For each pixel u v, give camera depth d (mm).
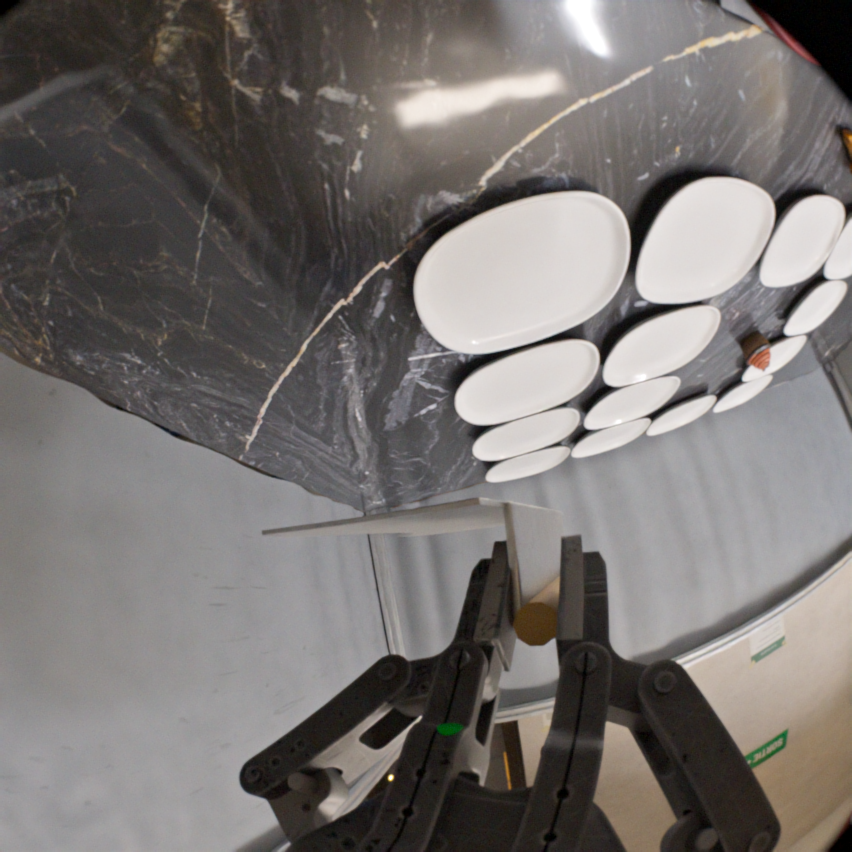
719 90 67
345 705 79
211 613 389
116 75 67
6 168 73
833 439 494
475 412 497
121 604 277
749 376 512
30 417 227
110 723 206
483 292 284
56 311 194
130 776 191
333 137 149
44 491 228
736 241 201
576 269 262
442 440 600
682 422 714
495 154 168
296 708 464
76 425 274
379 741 84
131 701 240
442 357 381
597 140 148
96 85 66
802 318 308
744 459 647
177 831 189
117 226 158
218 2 50
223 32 70
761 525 584
